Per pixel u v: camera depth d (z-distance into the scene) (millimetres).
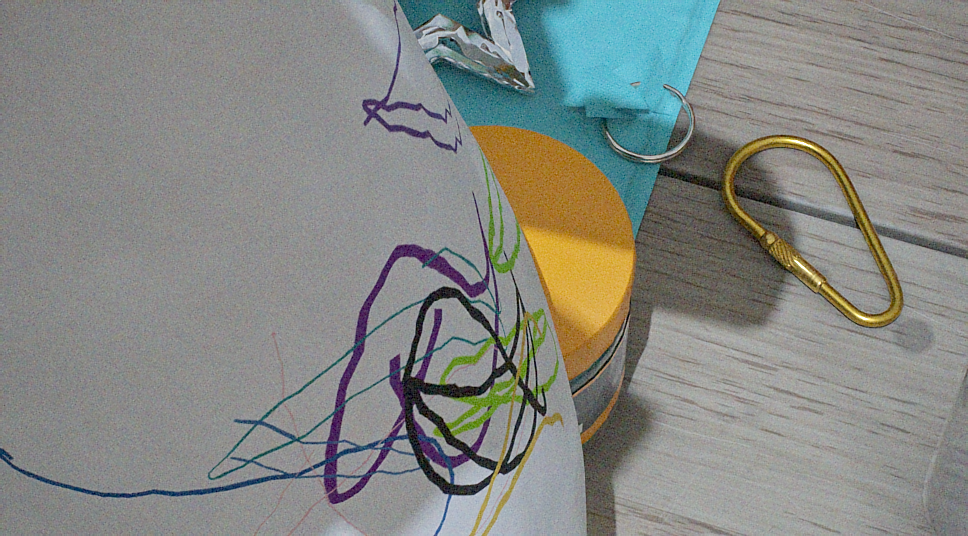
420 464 537
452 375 533
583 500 631
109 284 481
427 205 514
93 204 468
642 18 828
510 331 563
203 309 486
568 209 704
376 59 489
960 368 765
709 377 764
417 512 544
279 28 456
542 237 700
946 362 766
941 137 806
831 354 768
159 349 492
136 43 444
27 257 477
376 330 510
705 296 778
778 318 774
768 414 758
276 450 515
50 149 459
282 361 500
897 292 774
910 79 817
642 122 808
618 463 750
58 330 489
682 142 800
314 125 474
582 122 808
